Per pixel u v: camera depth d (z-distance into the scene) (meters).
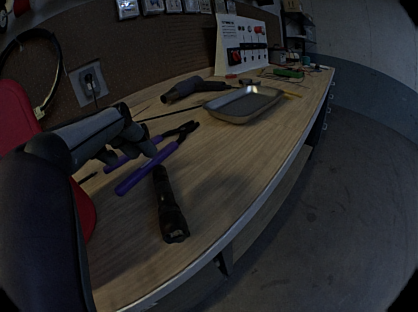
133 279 0.121
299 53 2.039
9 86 0.052
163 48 0.664
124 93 0.631
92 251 0.148
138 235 0.172
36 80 0.308
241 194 0.204
